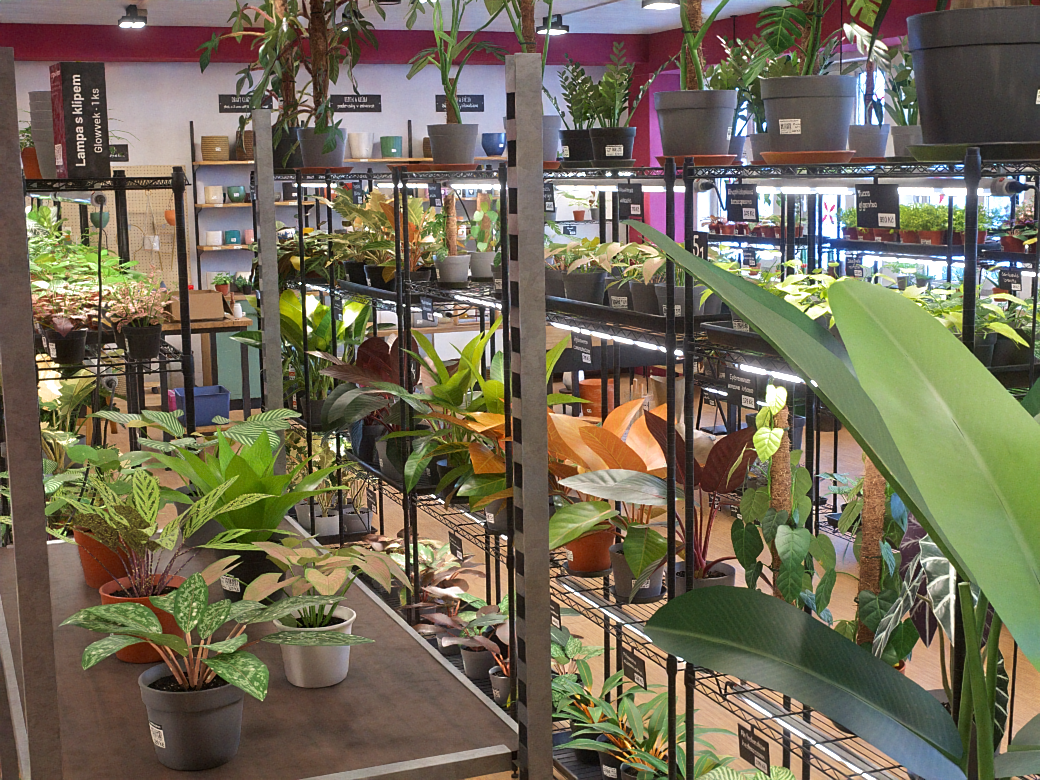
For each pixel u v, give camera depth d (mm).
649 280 3553
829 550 3137
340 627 1901
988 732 1610
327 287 6489
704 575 3538
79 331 2962
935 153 2420
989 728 1609
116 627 1691
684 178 3107
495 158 11908
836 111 2879
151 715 1652
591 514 3753
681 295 3318
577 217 12331
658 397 8533
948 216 5811
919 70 2447
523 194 1569
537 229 1580
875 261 6794
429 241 5185
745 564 3154
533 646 1644
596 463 3845
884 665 1886
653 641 1799
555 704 4342
